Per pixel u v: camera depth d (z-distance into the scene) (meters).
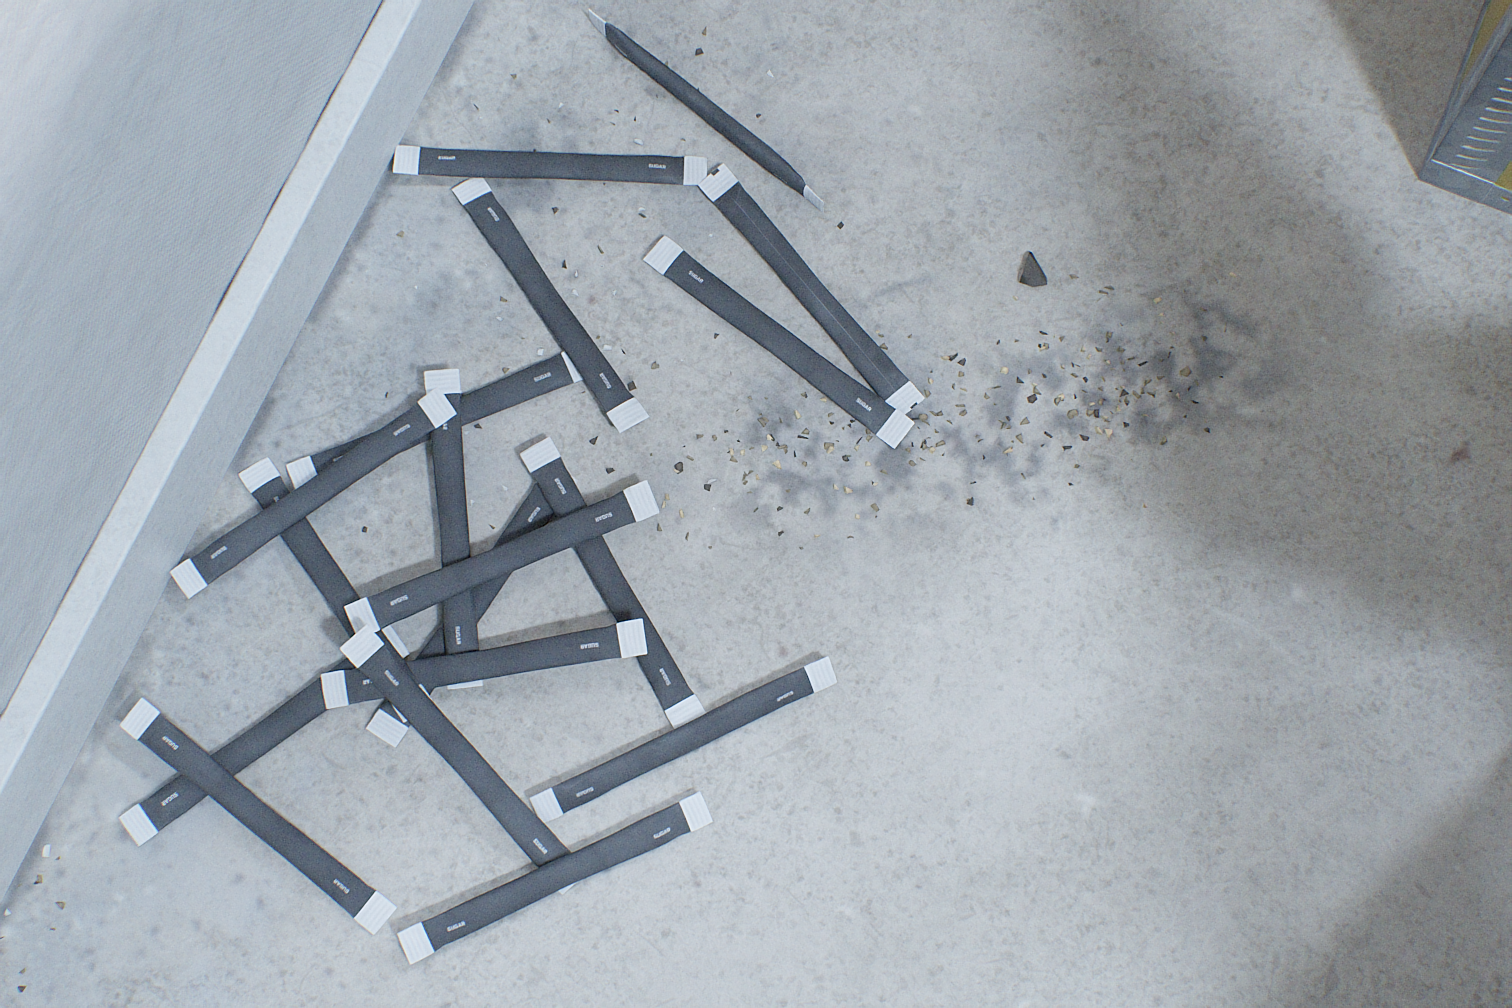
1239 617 1.017
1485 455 1.032
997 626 1.016
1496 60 0.953
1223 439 1.033
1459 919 0.991
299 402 1.036
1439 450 1.033
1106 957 0.988
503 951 0.988
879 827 0.999
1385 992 0.985
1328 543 1.024
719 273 1.048
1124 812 1.000
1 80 0.731
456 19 1.059
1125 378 1.039
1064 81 1.067
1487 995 0.985
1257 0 1.076
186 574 1.010
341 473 1.014
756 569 1.021
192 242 0.925
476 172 1.051
